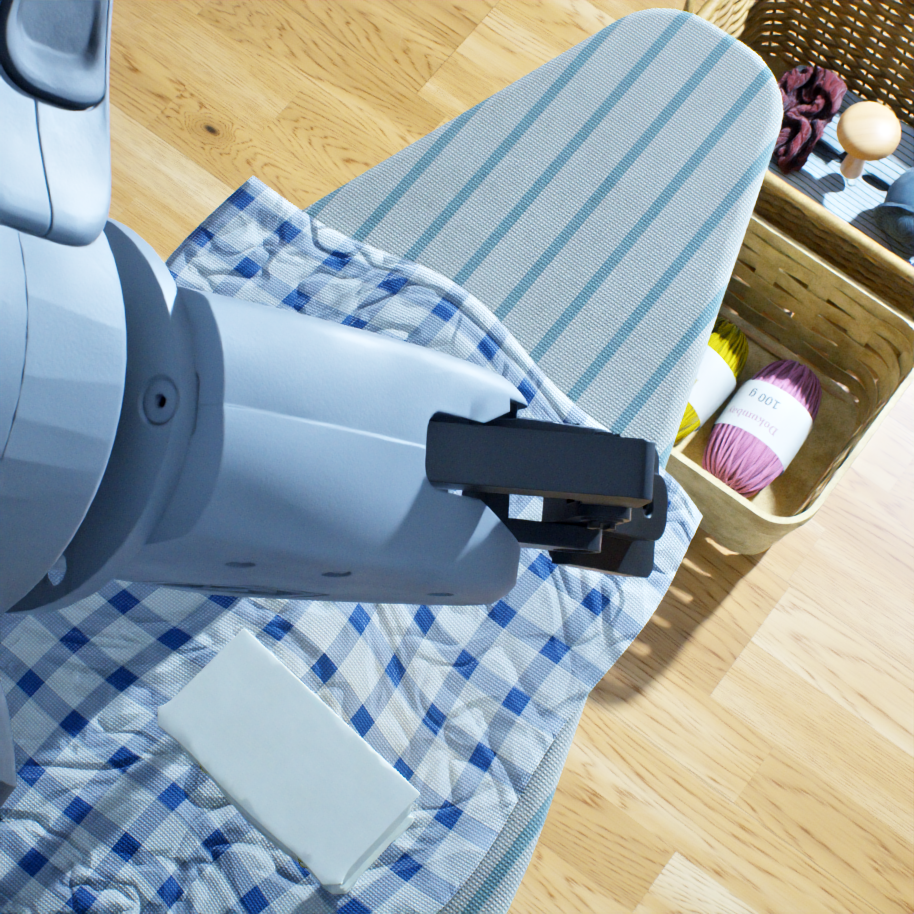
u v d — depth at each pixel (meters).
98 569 0.320
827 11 1.928
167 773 0.865
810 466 1.860
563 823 1.734
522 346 0.947
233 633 0.890
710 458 1.802
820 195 1.902
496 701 0.881
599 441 0.365
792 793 1.750
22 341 0.278
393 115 1.991
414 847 0.856
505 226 0.971
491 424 0.396
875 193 1.919
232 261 0.957
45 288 0.284
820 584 1.822
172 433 0.316
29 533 0.290
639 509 0.430
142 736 0.871
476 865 0.854
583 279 0.961
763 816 1.741
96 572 0.320
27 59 0.293
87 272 0.294
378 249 0.962
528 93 0.999
